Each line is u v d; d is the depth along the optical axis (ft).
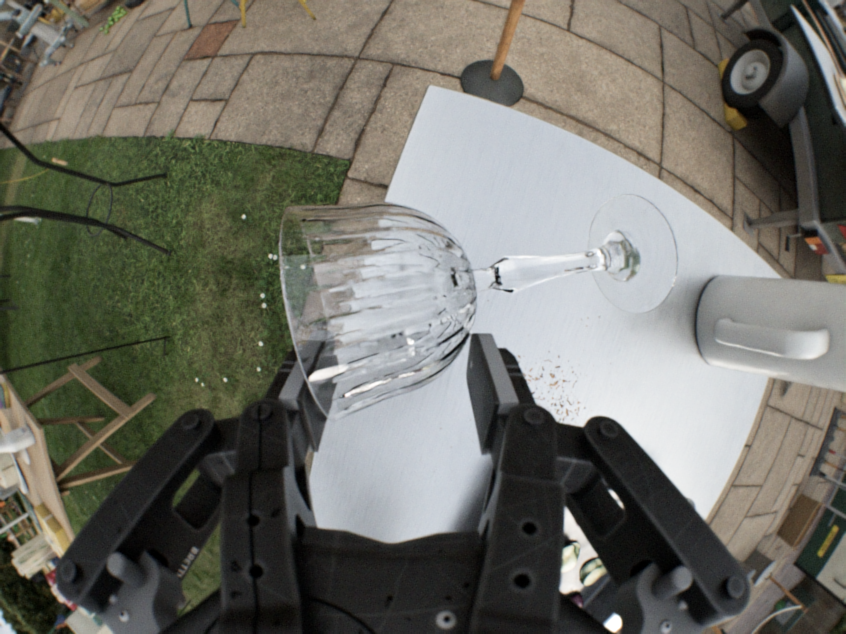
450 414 0.921
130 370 3.865
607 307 0.893
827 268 3.678
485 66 3.391
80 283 3.720
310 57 3.449
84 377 3.156
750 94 2.584
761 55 2.012
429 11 3.370
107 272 3.710
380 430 0.926
